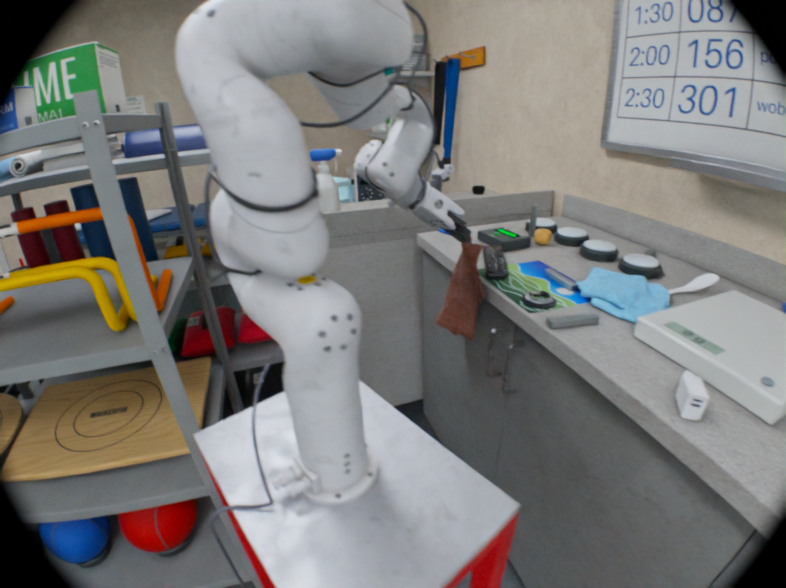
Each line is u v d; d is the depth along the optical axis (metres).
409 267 1.373
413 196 0.744
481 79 1.763
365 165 0.679
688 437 0.441
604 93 1.133
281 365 1.669
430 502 0.513
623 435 0.572
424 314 1.370
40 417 0.879
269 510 0.504
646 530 0.542
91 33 2.419
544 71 1.361
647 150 1.004
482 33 1.674
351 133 3.402
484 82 1.745
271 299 0.426
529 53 1.415
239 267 0.457
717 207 0.875
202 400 0.959
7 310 0.771
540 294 0.800
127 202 1.186
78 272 0.582
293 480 0.520
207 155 1.022
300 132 0.340
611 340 0.647
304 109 3.193
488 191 1.839
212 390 1.105
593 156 1.232
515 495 0.941
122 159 1.076
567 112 1.300
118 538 1.047
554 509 0.782
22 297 0.835
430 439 0.616
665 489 0.502
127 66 2.620
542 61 1.359
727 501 0.388
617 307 0.736
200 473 0.781
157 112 0.886
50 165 1.000
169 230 2.593
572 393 0.678
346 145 3.431
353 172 3.015
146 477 0.818
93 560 0.940
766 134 0.702
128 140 1.083
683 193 0.957
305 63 0.318
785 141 0.663
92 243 1.180
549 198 1.445
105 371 1.270
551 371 0.728
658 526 0.518
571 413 0.689
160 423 0.881
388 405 0.691
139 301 0.601
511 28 1.478
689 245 0.947
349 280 1.317
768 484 0.360
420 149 0.639
